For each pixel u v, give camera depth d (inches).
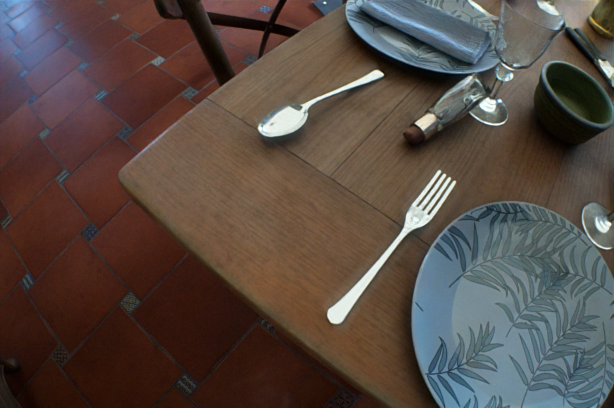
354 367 12.92
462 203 16.38
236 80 19.61
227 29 69.36
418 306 13.22
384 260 14.56
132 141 55.18
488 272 14.50
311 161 17.15
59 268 44.57
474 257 14.78
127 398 37.41
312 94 19.22
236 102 18.81
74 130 56.28
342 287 14.40
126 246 46.79
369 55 21.01
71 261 45.21
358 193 16.43
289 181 16.60
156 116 57.72
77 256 45.62
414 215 15.64
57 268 44.55
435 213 16.09
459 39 21.59
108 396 37.24
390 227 15.69
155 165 16.81
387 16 21.64
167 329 41.93
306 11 73.05
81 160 53.28
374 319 13.82
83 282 43.94
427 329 13.01
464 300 13.92
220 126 18.00
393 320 13.81
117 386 37.98
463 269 14.51
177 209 15.75
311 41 21.46
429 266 14.01
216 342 41.59
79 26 72.15
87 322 41.43
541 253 14.95
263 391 39.13
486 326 13.40
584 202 16.74
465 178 17.05
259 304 13.99
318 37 21.69
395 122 18.50
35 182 51.06
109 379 38.27
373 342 13.39
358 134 18.02
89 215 48.71
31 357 38.18
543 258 14.84
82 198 49.99
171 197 16.02
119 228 47.98
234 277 14.43
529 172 17.44
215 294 44.40
